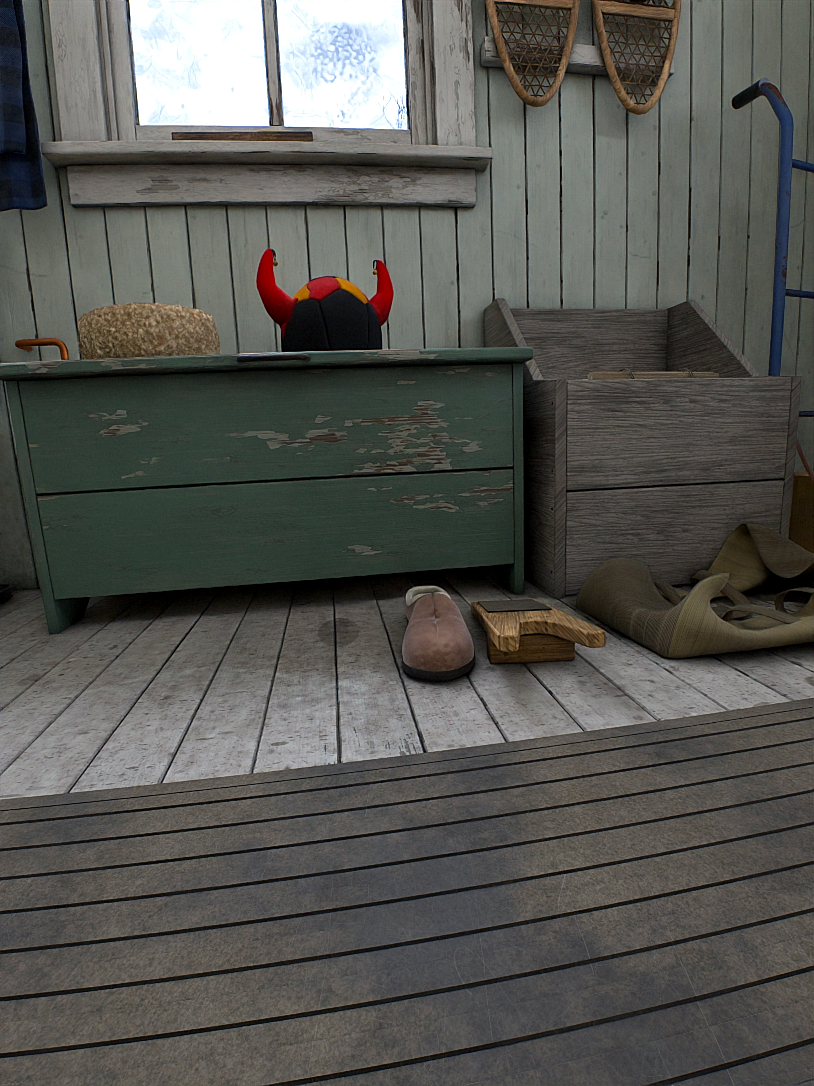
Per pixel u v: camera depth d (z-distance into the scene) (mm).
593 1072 231
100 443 859
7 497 1189
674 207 1289
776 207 1326
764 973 270
